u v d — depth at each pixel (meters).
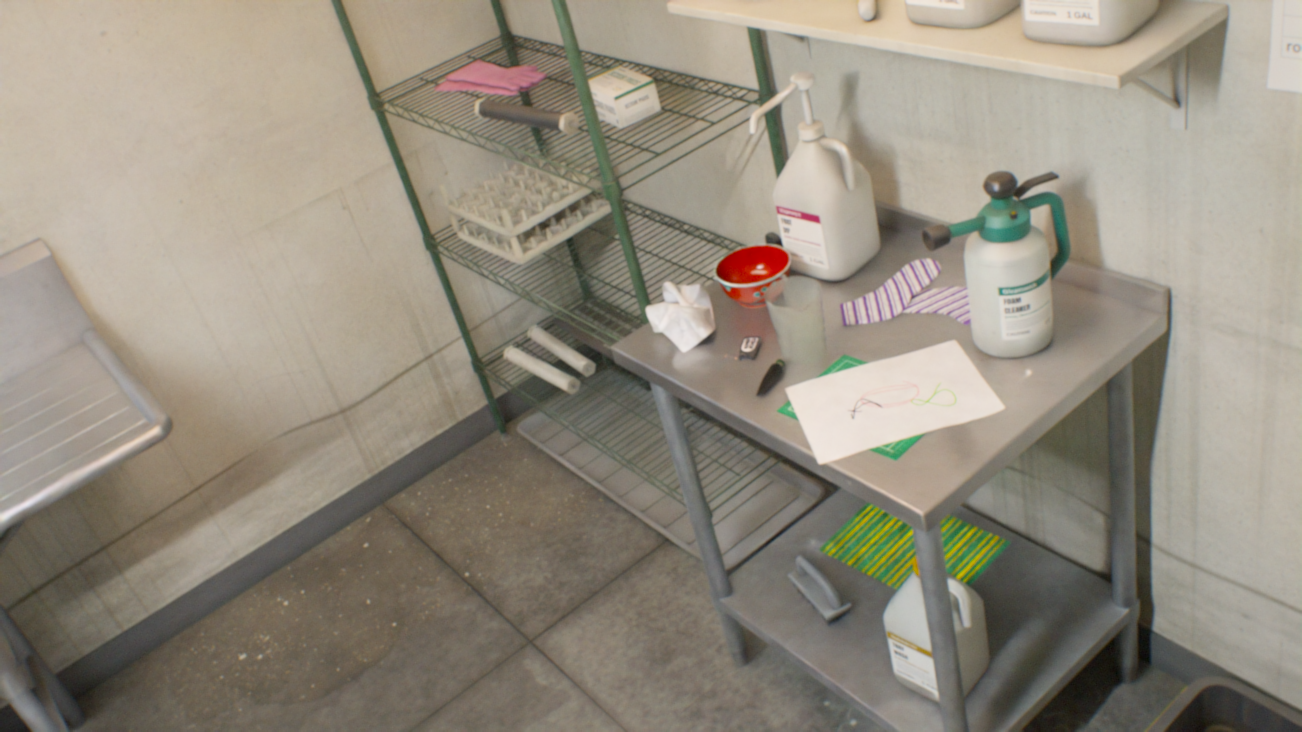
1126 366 1.957
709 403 2.003
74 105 2.648
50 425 2.469
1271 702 2.152
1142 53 1.512
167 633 3.185
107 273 2.804
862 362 1.980
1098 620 2.255
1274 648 2.130
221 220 2.932
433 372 3.455
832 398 1.916
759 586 2.532
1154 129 1.771
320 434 3.289
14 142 2.597
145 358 2.923
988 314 1.868
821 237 2.156
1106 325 1.915
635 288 2.362
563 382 3.180
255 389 3.128
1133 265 1.935
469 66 2.959
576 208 3.116
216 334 3.015
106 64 2.662
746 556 2.888
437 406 3.501
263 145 2.938
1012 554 2.442
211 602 3.237
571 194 2.992
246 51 2.842
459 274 3.405
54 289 2.695
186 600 3.189
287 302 3.107
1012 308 1.842
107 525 2.996
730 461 3.266
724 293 2.271
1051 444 2.324
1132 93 1.769
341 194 3.106
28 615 2.943
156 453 3.016
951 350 1.954
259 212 2.985
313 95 2.977
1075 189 1.949
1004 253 1.804
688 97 2.700
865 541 2.565
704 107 2.670
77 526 2.949
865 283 2.185
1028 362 1.882
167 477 3.054
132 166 2.764
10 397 2.618
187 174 2.847
